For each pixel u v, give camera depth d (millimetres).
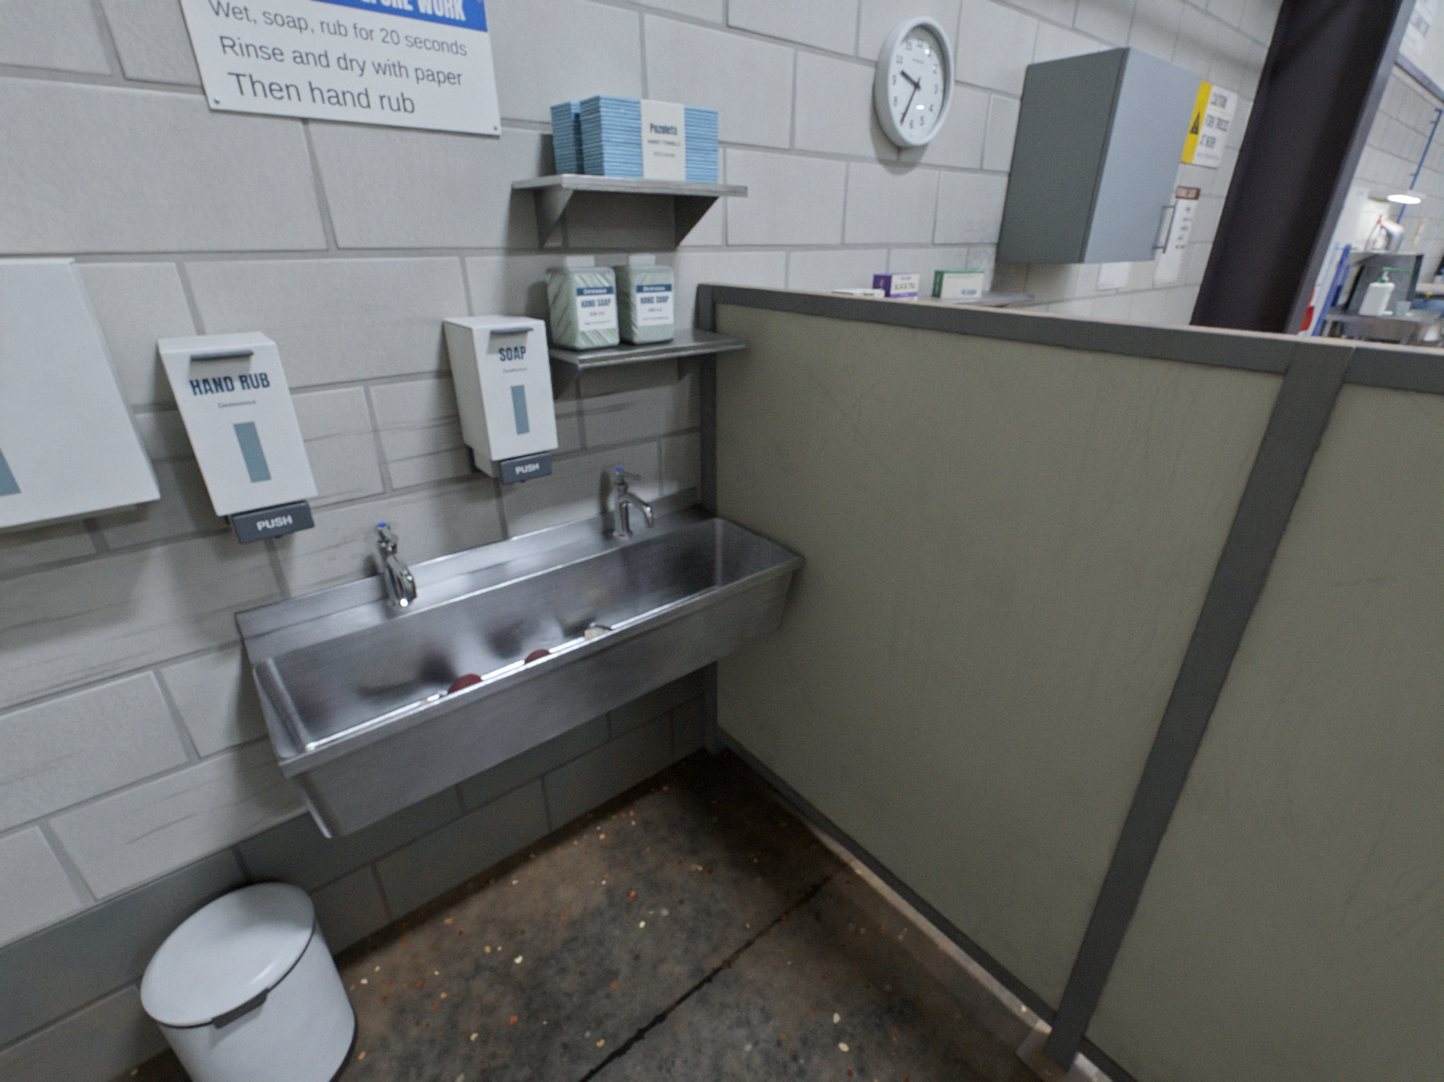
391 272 1130
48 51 817
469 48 1090
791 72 1502
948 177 1963
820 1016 1391
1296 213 3269
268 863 1333
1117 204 2057
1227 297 3568
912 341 1140
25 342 796
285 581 1184
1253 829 924
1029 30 1979
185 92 905
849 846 1657
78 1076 1236
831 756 1632
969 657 1225
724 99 1418
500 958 1498
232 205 972
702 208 1353
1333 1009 906
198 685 1149
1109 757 1062
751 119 1476
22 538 947
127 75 865
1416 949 815
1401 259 5623
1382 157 5118
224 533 1101
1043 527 1045
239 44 918
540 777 1721
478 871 1691
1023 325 975
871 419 1254
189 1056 1095
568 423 1437
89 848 1126
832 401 1319
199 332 997
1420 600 728
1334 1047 918
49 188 854
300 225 1030
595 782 1855
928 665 1308
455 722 1047
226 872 1286
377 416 1190
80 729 1063
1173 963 1071
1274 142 3263
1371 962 856
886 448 1245
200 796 1211
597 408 1469
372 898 1516
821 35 1520
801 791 1777
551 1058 1318
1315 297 5177
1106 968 1157
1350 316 5474
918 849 1475
